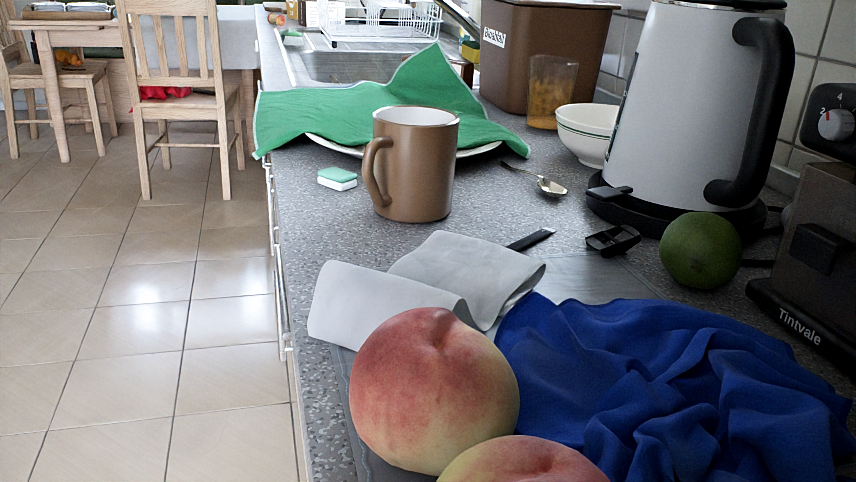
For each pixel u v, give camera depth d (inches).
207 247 100.31
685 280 19.48
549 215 25.19
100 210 111.08
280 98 40.85
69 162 133.02
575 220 24.87
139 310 82.45
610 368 14.54
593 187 25.91
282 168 28.54
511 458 9.09
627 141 24.02
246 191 123.27
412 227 23.36
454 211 25.01
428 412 10.75
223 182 117.34
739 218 23.50
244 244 102.04
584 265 21.22
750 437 12.32
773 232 24.68
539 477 8.78
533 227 24.00
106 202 114.49
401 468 12.49
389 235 22.60
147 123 163.33
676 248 19.33
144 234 103.26
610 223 24.59
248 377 71.24
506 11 38.62
